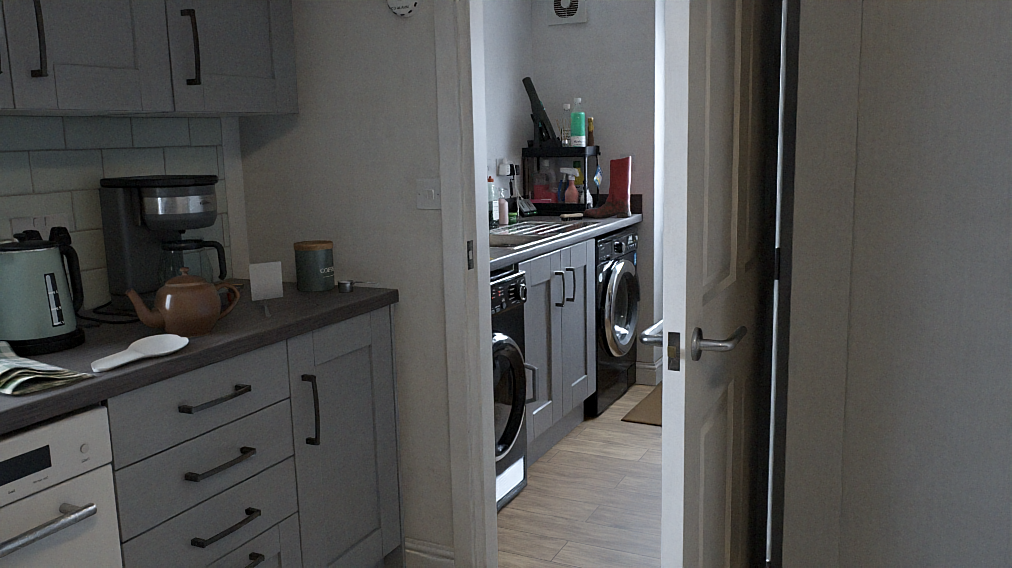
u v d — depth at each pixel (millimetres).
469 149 2363
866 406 1417
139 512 1664
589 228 3810
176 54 2028
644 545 2801
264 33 2304
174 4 2015
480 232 2422
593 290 3869
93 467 1556
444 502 2555
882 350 1391
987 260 1305
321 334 2140
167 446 1717
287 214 2637
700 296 1355
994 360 1323
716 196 1433
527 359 3258
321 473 2187
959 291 1328
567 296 3590
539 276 3318
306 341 2089
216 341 1829
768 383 2019
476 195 2389
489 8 4105
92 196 2203
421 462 2568
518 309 3109
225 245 2631
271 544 2014
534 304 3317
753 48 1653
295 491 2082
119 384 1582
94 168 2204
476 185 2386
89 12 1826
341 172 2523
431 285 2450
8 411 1392
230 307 1966
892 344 1383
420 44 2339
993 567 1372
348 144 2496
